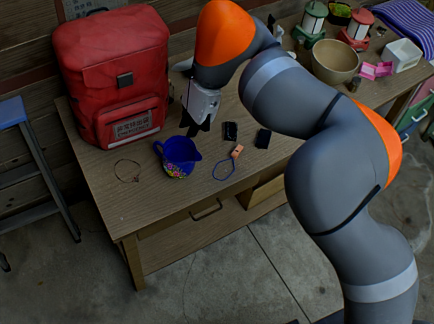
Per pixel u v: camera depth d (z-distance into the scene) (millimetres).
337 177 524
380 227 540
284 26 1630
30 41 1168
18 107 1239
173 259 1596
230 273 1716
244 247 1798
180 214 1153
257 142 1217
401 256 522
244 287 1669
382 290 515
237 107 1338
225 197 1231
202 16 823
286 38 1578
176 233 1675
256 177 1237
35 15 1113
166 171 1117
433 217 1835
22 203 1745
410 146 2148
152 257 1603
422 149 2129
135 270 1412
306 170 543
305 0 1671
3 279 1688
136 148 1233
